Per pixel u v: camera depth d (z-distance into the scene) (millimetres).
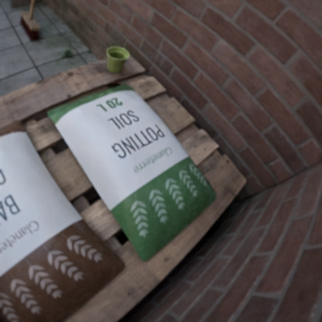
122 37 908
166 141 568
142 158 511
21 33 1077
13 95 564
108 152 493
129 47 912
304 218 376
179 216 532
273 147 640
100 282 412
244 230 583
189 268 617
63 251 367
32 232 347
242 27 502
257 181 762
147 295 627
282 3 380
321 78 413
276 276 295
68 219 413
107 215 516
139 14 750
